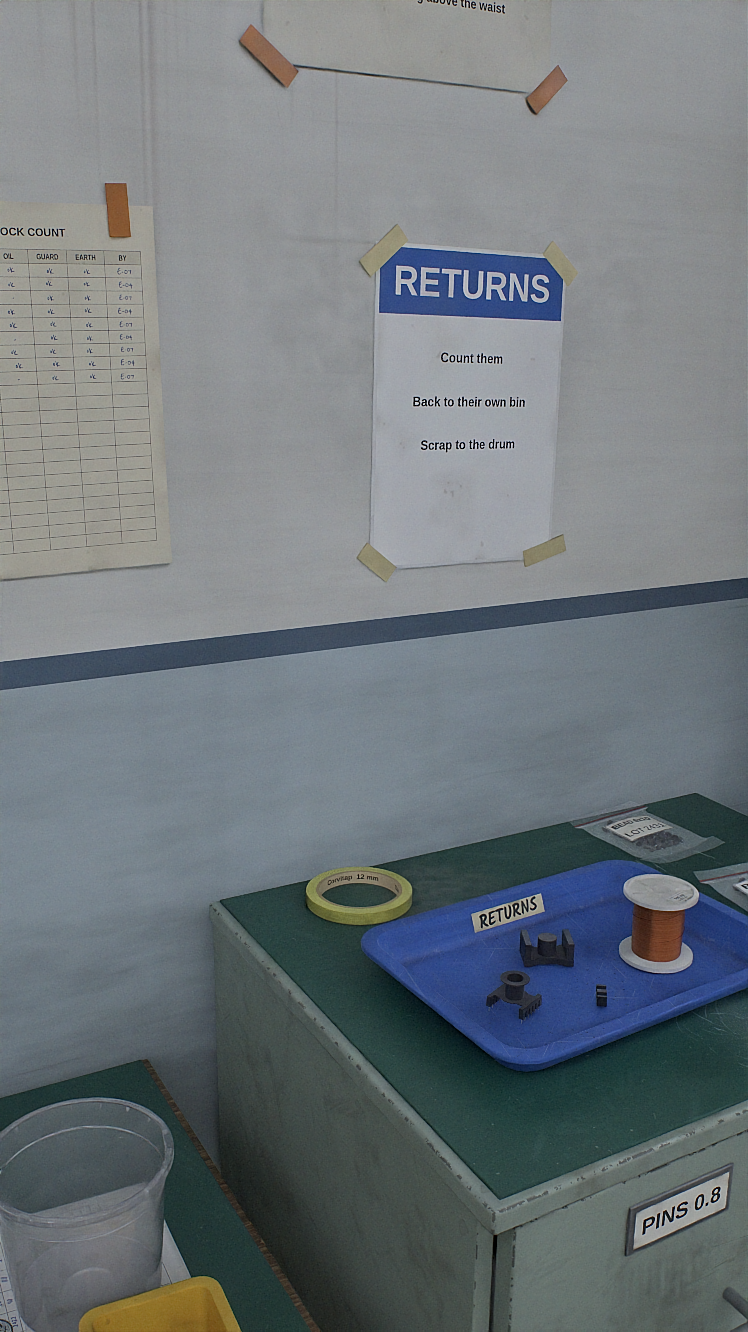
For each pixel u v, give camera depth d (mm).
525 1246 748
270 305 1037
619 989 968
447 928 1035
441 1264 798
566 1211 759
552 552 1250
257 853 1163
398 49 1034
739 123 1240
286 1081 1011
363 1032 908
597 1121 804
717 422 1324
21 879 1050
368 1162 883
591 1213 772
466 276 1122
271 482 1077
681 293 1256
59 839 1059
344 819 1204
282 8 976
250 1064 1087
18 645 999
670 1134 795
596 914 1098
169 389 1011
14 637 996
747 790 1495
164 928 1132
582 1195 757
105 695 1048
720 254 1269
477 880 1171
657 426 1283
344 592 1142
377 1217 880
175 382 1012
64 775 1047
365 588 1152
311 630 1134
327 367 1077
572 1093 835
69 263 943
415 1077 852
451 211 1101
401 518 1150
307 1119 980
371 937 993
